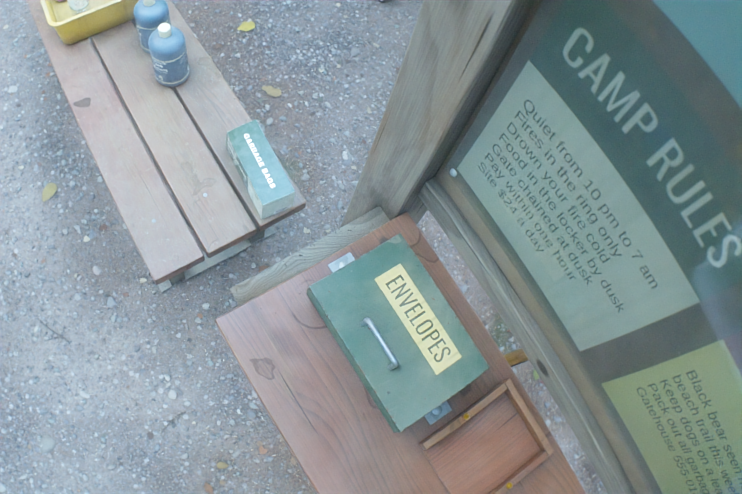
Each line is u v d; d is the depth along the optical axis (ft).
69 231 6.017
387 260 2.495
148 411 5.164
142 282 5.771
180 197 4.546
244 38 7.261
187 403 5.199
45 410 5.106
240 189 4.583
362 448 2.290
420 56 2.006
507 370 2.436
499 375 2.426
